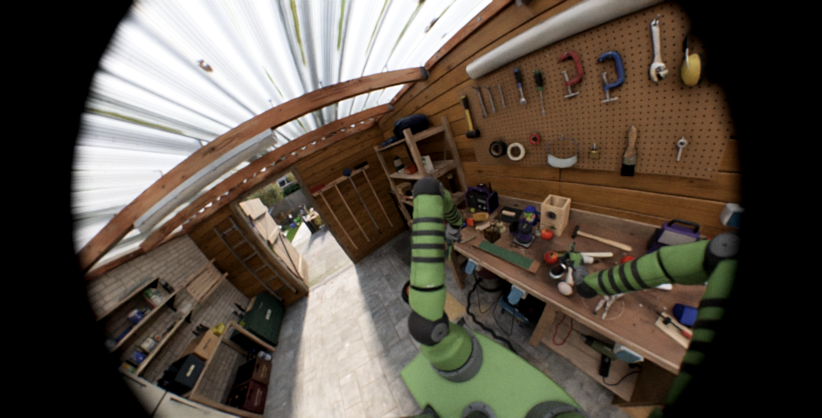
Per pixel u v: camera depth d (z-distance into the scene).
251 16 0.218
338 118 1.695
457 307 1.374
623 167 0.381
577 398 0.378
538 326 0.643
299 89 0.744
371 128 2.454
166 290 0.683
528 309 0.877
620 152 0.382
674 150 0.203
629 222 0.424
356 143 2.388
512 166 0.962
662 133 0.223
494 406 0.211
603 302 0.327
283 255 2.339
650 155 0.282
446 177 1.719
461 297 1.458
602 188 0.515
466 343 0.329
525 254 0.719
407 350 1.147
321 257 3.449
